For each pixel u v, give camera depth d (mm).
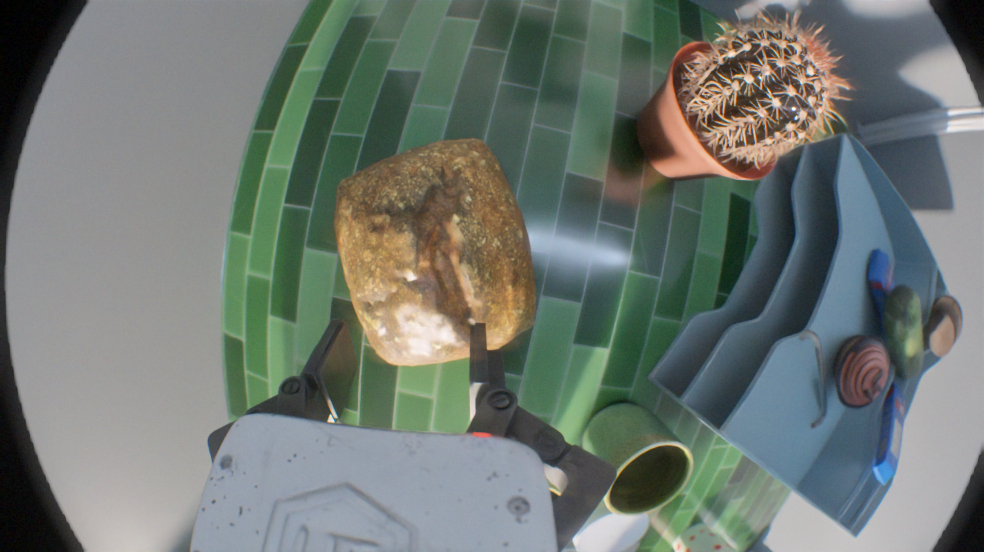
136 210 125
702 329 298
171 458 156
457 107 272
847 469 147
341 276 277
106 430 73
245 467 57
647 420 245
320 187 268
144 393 137
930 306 111
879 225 181
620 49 276
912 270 154
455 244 202
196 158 186
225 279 266
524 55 271
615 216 289
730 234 299
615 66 277
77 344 58
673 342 301
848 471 144
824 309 179
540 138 279
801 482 194
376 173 209
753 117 141
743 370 241
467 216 200
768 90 116
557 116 278
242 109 228
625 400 305
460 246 200
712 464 325
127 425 104
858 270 181
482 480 69
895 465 83
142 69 76
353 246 205
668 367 299
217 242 248
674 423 313
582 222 288
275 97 254
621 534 229
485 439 80
